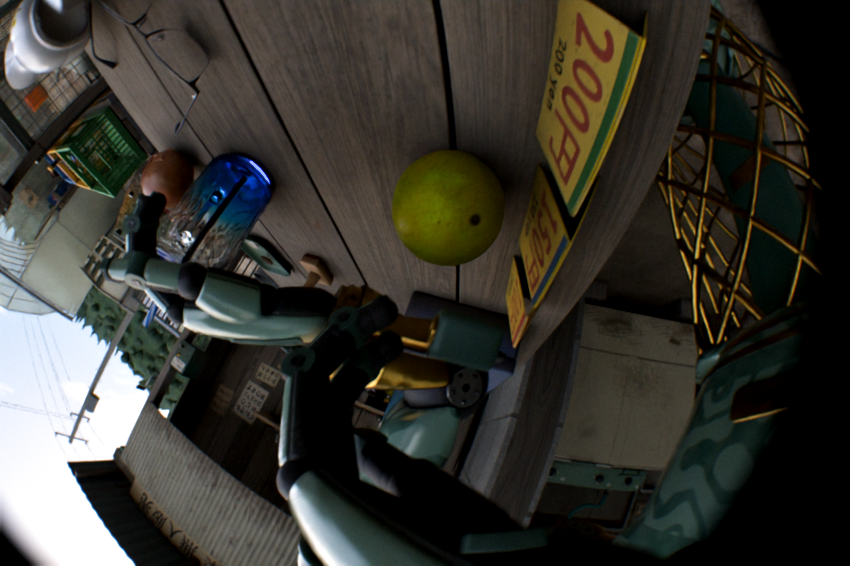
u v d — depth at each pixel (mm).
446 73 156
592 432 902
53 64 149
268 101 222
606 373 1022
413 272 360
